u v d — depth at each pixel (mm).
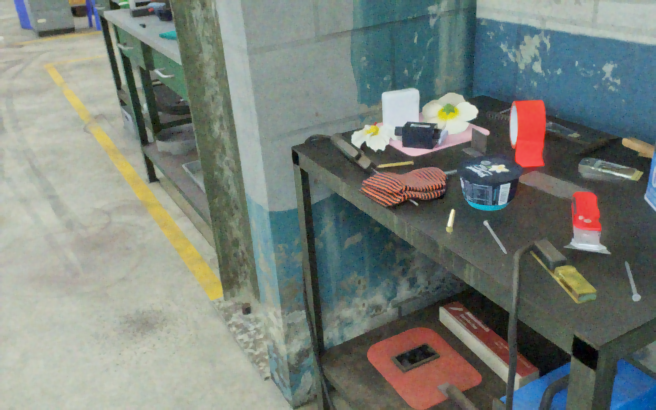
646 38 1194
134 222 2834
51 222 2891
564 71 1377
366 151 1295
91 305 2266
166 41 2207
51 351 2048
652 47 1189
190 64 1847
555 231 951
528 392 1175
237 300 2206
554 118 1391
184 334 2074
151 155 3025
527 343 1595
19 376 1952
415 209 1045
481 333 1570
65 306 2273
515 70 1501
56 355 2028
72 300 2304
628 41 1227
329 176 1220
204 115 1924
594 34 1288
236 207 2095
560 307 784
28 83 5239
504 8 1481
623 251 890
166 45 2145
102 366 1963
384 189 1066
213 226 2077
